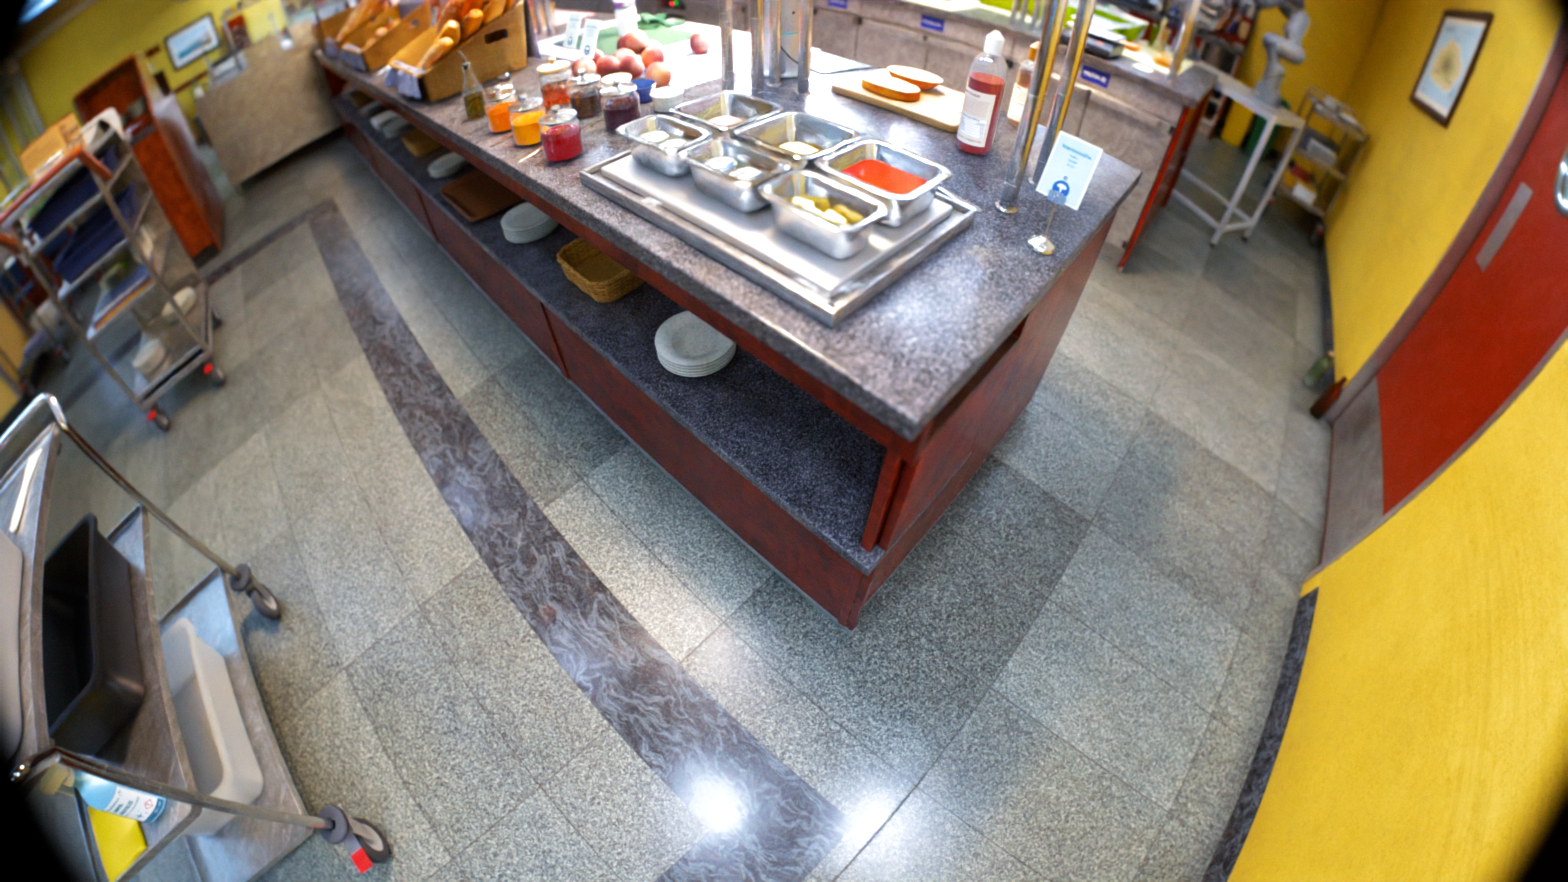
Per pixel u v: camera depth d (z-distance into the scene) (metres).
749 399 1.166
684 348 1.199
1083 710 1.157
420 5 1.808
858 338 0.697
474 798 0.974
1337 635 0.995
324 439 1.595
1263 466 1.636
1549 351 0.508
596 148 1.056
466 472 1.550
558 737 1.098
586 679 1.195
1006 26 1.980
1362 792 0.577
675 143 0.900
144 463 1.434
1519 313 0.685
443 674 1.158
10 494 0.399
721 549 1.439
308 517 1.395
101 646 0.456
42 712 0.224
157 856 0.582
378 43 1.773
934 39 2.225
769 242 0.775
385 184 2.802
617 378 1.382
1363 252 1.964
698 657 1.251
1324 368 1.815
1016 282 0.789
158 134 1.740
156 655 0.566
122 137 1.147
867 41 2.494
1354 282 1.976
